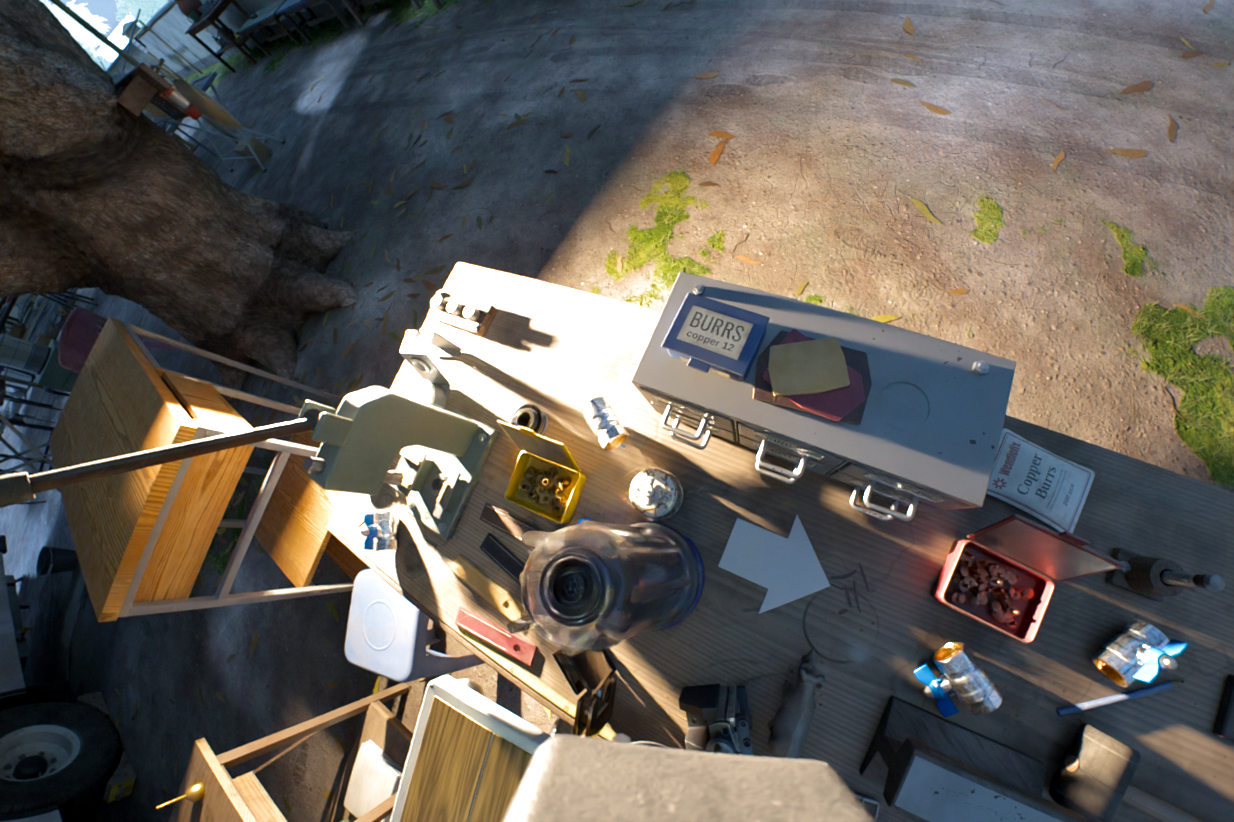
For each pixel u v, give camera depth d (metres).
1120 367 1.046
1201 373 0.962
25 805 1.334
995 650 0.392
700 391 0.436
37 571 2.457
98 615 0.660
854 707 0.420
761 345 0.429
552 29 2.423
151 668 1.988
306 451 1.005
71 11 2.240
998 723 0.371
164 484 0.716
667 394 0.448
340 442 0.436
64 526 2.919
